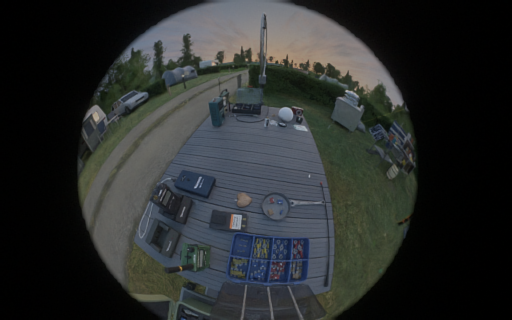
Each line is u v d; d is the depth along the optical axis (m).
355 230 0.794
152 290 0.383
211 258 0.241
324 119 2.414
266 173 0.423
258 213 0.336
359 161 1.504
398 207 0.753
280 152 0.496
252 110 0.713
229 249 0.261
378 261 0.403
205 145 0.523
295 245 0.251
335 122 2.418
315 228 0.290
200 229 0.292
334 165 1.418
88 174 1.121
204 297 0.215
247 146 0.517
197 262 0.166
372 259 0.474
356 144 1.857
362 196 1.058
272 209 0.331
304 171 0.433
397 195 0.916
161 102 3.742
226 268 0.226
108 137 2.504
